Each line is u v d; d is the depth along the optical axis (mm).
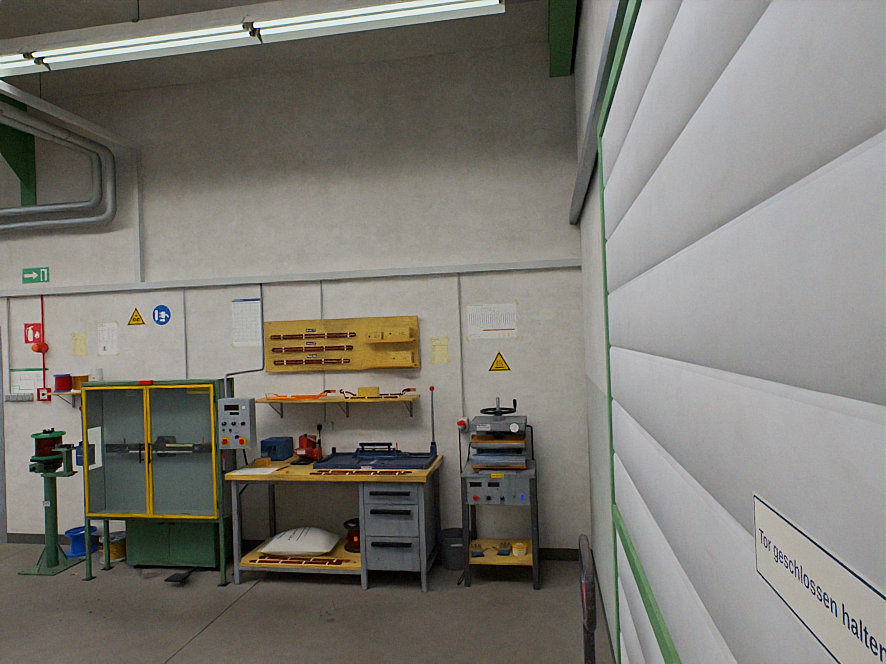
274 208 5153
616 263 1935
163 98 5341
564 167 4724
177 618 3955
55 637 3752
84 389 4655
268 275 5097
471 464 4375
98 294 5452
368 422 5001
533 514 4207
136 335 5383
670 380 1153
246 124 5200
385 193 4979
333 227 5059
